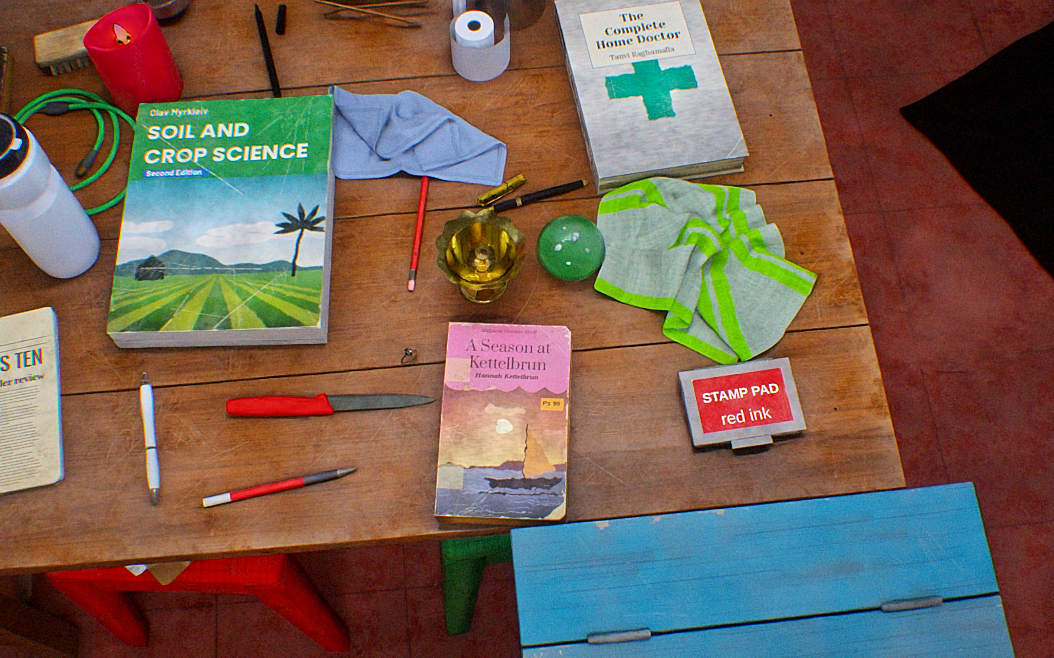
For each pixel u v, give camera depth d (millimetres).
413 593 1778
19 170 1004
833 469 1096
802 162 1237
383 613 1765
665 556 925
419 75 1280
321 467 1094
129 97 1215
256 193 1171
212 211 1163
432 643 1747
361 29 1306
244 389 1126
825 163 1237
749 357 1135
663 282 1155
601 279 1158
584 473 1094
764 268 1175
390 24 1309
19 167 999
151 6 1282
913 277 2009
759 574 919
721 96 1232
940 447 1880
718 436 1092
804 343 1150
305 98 1216
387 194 1217
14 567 1051
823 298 1170
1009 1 2267
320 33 1304
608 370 1137
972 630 900
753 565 922
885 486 1089
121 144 1242
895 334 1963
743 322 1126
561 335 1118
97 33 1185
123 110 1248
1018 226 2044
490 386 1098
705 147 1205
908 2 2261
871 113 2150
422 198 1207
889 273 2011
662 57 1252
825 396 1127
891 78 2184
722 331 1137
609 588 914
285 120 1206
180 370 1133
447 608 1603
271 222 1156
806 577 918
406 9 1318
